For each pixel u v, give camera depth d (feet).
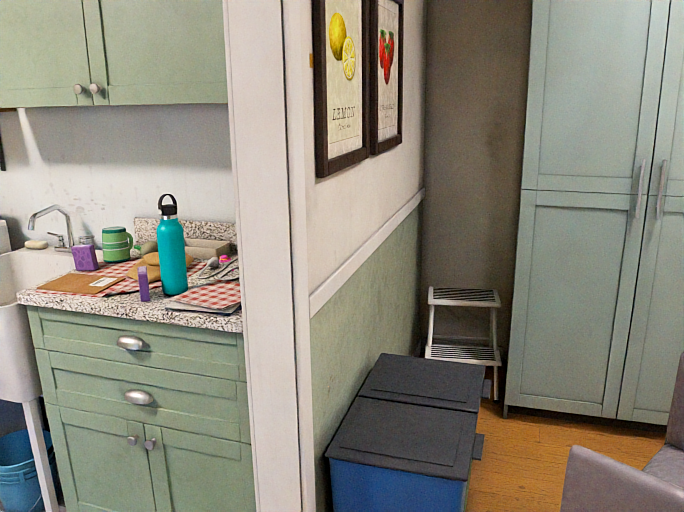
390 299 7.823
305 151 4.383
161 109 6.527
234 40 3.911
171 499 5.588
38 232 7.603
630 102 6.760
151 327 5.038
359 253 5.961
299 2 3.919
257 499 5.015
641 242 7.175
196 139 6.495
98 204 7.166
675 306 7.230
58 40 5.514
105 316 5.169
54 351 5.508
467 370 6.390
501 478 7.134
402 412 5.579
